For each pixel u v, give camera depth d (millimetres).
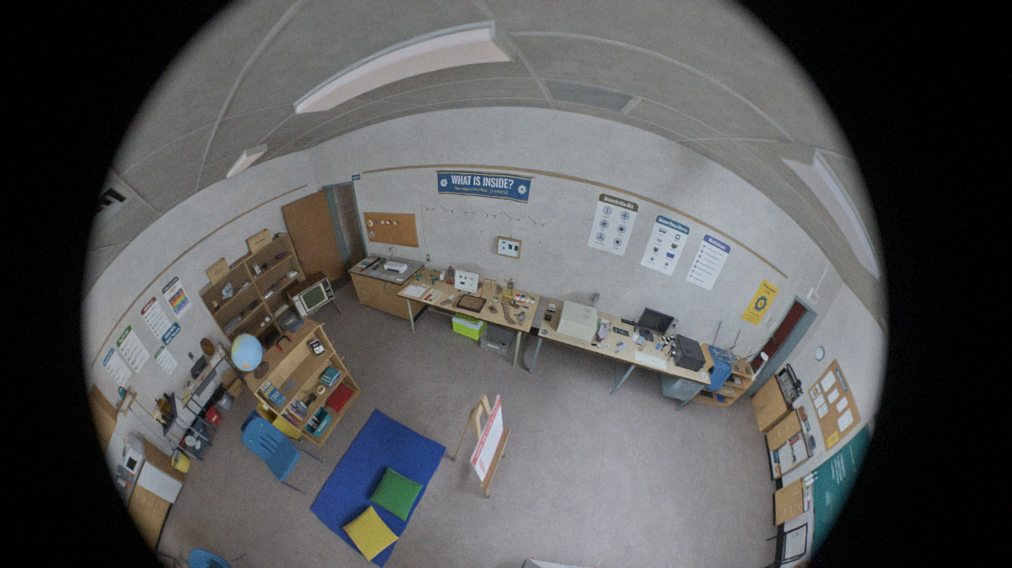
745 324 1790
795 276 986
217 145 457
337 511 1452
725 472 1467
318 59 308
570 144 1720
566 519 1573
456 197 2532
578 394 2677
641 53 280
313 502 1442
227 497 979
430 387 2718
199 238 1329
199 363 1508
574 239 2343
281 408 1458
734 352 2078
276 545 890
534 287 2940
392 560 1200
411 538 1407
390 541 1296
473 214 2605
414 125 2047
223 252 1818
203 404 1607
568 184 1993
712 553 722
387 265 3200
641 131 1336
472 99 1404
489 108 1722
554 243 2467
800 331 1184
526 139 1840
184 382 1268
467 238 2849
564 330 2404
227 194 1550
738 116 265
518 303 2821
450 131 2006
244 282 2284
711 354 2058
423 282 3116
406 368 2911
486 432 1156
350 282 4461
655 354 2211
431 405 2533
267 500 1245
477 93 1219
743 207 1158
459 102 1521
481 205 2496
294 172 2549
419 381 2773
